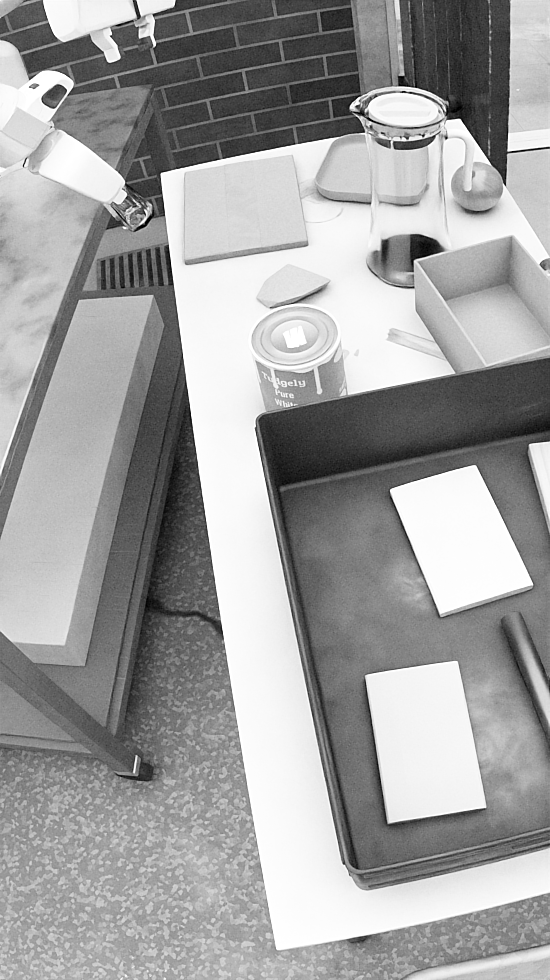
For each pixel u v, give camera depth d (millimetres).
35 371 1073
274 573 895
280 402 953
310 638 840
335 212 1216
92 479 1531
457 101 1652
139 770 1476
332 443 894
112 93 1484
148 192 2384
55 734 1371
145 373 1750
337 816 612
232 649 853
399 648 823
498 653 805
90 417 1615
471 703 781
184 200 1263
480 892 687
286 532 908
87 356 1711
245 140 2285
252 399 1031
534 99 2615
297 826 744
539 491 891
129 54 1980
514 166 2398
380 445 911
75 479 1536
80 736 1256
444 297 1072
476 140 1657
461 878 697
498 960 783
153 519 1602
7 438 1014
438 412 878
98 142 1379
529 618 820
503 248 1026
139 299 1787
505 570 840
